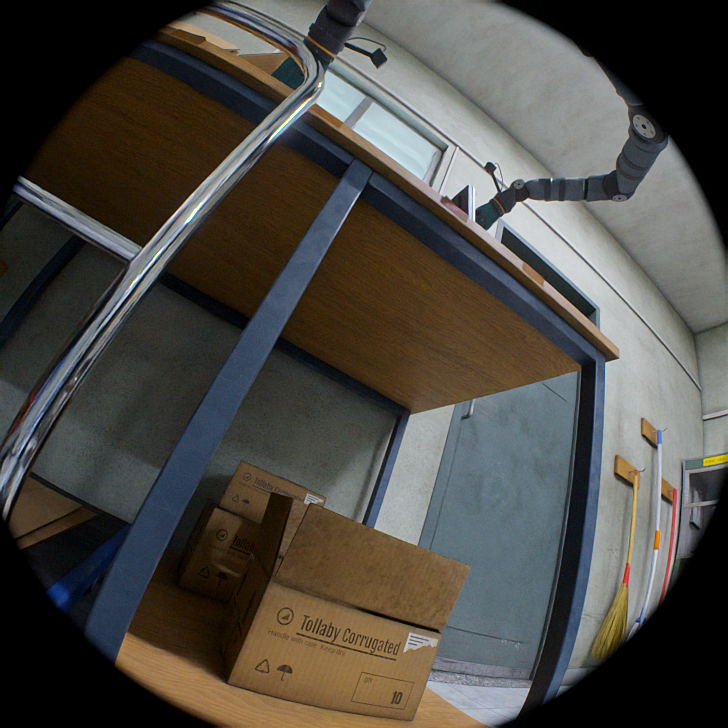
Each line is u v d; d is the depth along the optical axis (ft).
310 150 1.355
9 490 0.521
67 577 1.048
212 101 1.361
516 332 1.961
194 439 0.843
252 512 2.145
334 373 3.329
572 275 6.413
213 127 1.481
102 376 2.656
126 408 2.677
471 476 4.407
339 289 2.234
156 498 0.768
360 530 1.279
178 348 2.991
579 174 7.216
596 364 1.755
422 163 5.691
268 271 2.353
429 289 1.927
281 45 1.174
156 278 0.764
